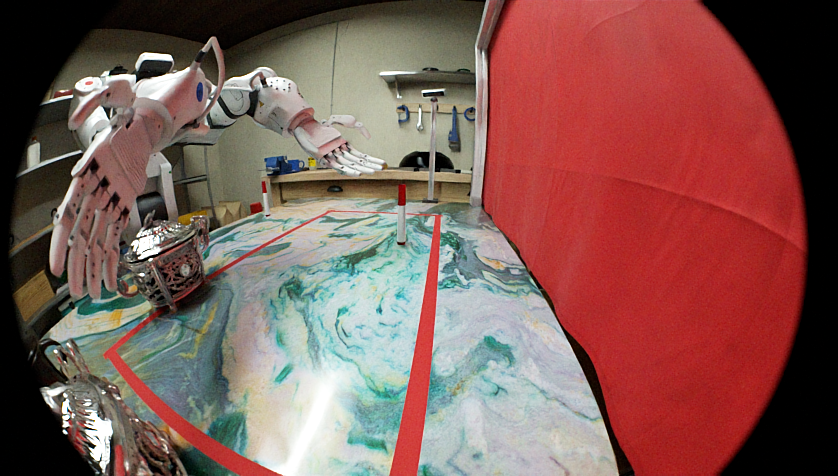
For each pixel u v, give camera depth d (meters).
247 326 0.213
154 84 0.100
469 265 0.378
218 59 0.133
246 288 0.285
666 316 0.088
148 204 0.411
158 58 0.208
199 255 0.259
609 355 0.143
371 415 0.136
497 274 0.348
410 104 1.514
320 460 0.095
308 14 1.136
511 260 0.398
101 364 0.077
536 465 0.085
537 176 0.345
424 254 0.417
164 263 0.195
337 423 0.126
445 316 0.253
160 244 0.189
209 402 0.114
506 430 0.118
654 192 0.111
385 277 0.336
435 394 0.156
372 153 1.734
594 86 0.148
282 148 1.791
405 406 0.145
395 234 0.520
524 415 0.128
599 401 0.507
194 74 0.128
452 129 1.538
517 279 0.332
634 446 0.061
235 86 0.261
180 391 0.111
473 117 1.510
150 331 0.161
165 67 0.257
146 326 0.166
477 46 0.598
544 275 0.307
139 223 0.380
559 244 0.271
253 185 1.982
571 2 0.106
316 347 0.199
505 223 0.543
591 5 0.079
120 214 0.091
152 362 0.124
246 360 0.168
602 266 0.173
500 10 0.340
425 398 0.152
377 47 1.328
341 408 0.139
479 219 0.670
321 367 0.176
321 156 0.355
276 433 0.108
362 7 1.131
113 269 0.077
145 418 0.065
